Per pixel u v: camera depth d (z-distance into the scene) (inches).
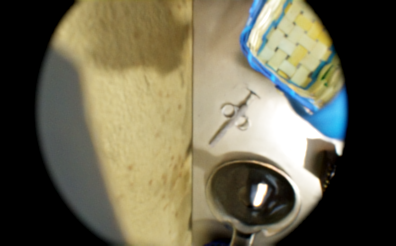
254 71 10.12
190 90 14.22
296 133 9.56
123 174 7.74
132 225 8.55
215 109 12.19
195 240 17.44
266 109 10.27
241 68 10.51
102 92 6.23
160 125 10.42
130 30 7.12
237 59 10.51
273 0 5.92
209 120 12.69
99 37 5.71
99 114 6.20
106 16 5.80
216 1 10.22
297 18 7.90
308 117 2.15
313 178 9.41
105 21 5.81
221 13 10.27
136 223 8.90
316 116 1.99
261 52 9.17
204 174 14.22
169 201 12.75
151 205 10.32
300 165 9.78
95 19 5.38
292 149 9.88
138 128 8.51
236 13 9.78
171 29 10.30
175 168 13.16
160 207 11.47
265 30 7.92
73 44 4.79
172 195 13.16
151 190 10.19
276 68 9.06
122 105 7.31
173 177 12.99
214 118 12.41
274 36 8.60
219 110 12.04
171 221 13.50
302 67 8.48
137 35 7.59
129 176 8.16
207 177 14.12
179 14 10.97
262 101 10.29
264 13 5.99
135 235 8.82
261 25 6.80
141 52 8.04
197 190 15.14
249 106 10.81
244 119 11.20
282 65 8.94
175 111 12.09
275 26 8.22
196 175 14.75
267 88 9.94
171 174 12.60
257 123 10.78
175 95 11.82
